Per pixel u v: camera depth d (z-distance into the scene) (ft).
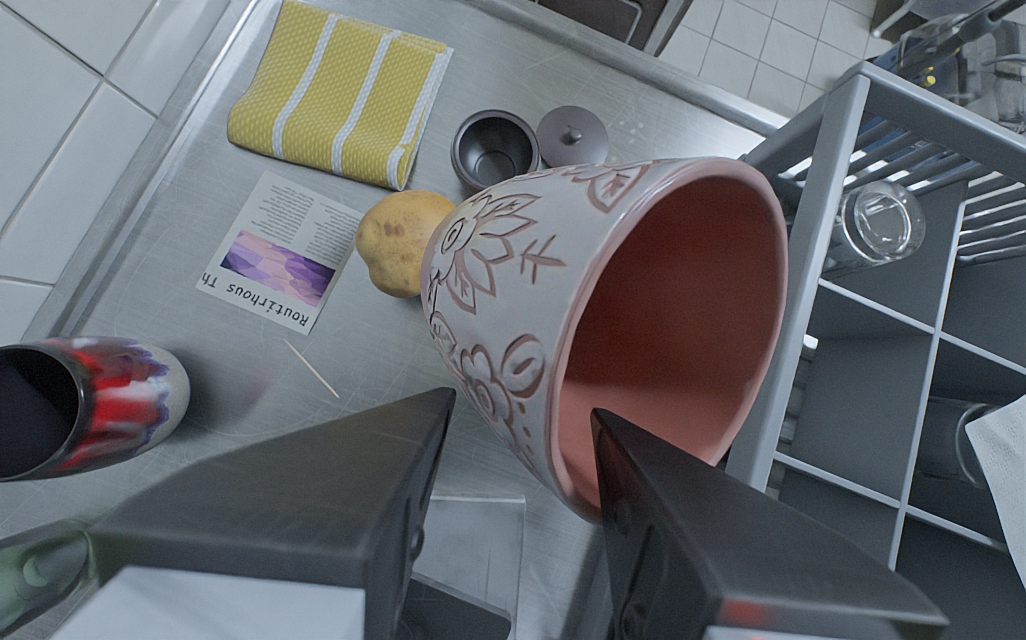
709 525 0.165
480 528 0.959
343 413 1.003
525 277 0.221
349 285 1.049
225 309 1.003
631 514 0.208
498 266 0.246
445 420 0.289
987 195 4.898
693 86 1.222
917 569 1.028
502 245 0.253
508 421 0.242
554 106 1.195
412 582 0.898
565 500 0.232
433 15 1.187
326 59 1.106
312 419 0.993
